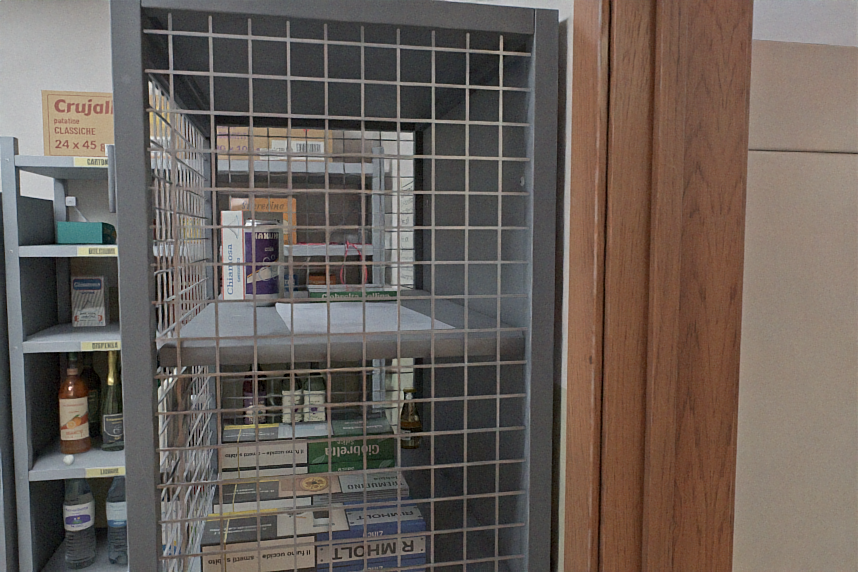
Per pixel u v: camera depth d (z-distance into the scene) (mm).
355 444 1069
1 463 1800
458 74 1006
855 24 3782
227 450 1029
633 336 677
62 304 2228
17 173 1816
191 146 1120
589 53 676
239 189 701
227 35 687
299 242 2182
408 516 862
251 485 968
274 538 802
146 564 700
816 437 960
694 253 685
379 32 798
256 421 725
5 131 2198
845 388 965
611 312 670
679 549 707
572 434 729
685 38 652
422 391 1485
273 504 922
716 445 707
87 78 2237
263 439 1039
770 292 927
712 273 691
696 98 672
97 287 2160
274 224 1112
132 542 695
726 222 690
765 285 924
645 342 680
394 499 917
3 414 1816
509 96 885
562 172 777
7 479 1836
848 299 955
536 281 768
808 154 924
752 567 954
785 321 935
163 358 707
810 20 3713
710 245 688
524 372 793
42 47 2202
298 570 812
